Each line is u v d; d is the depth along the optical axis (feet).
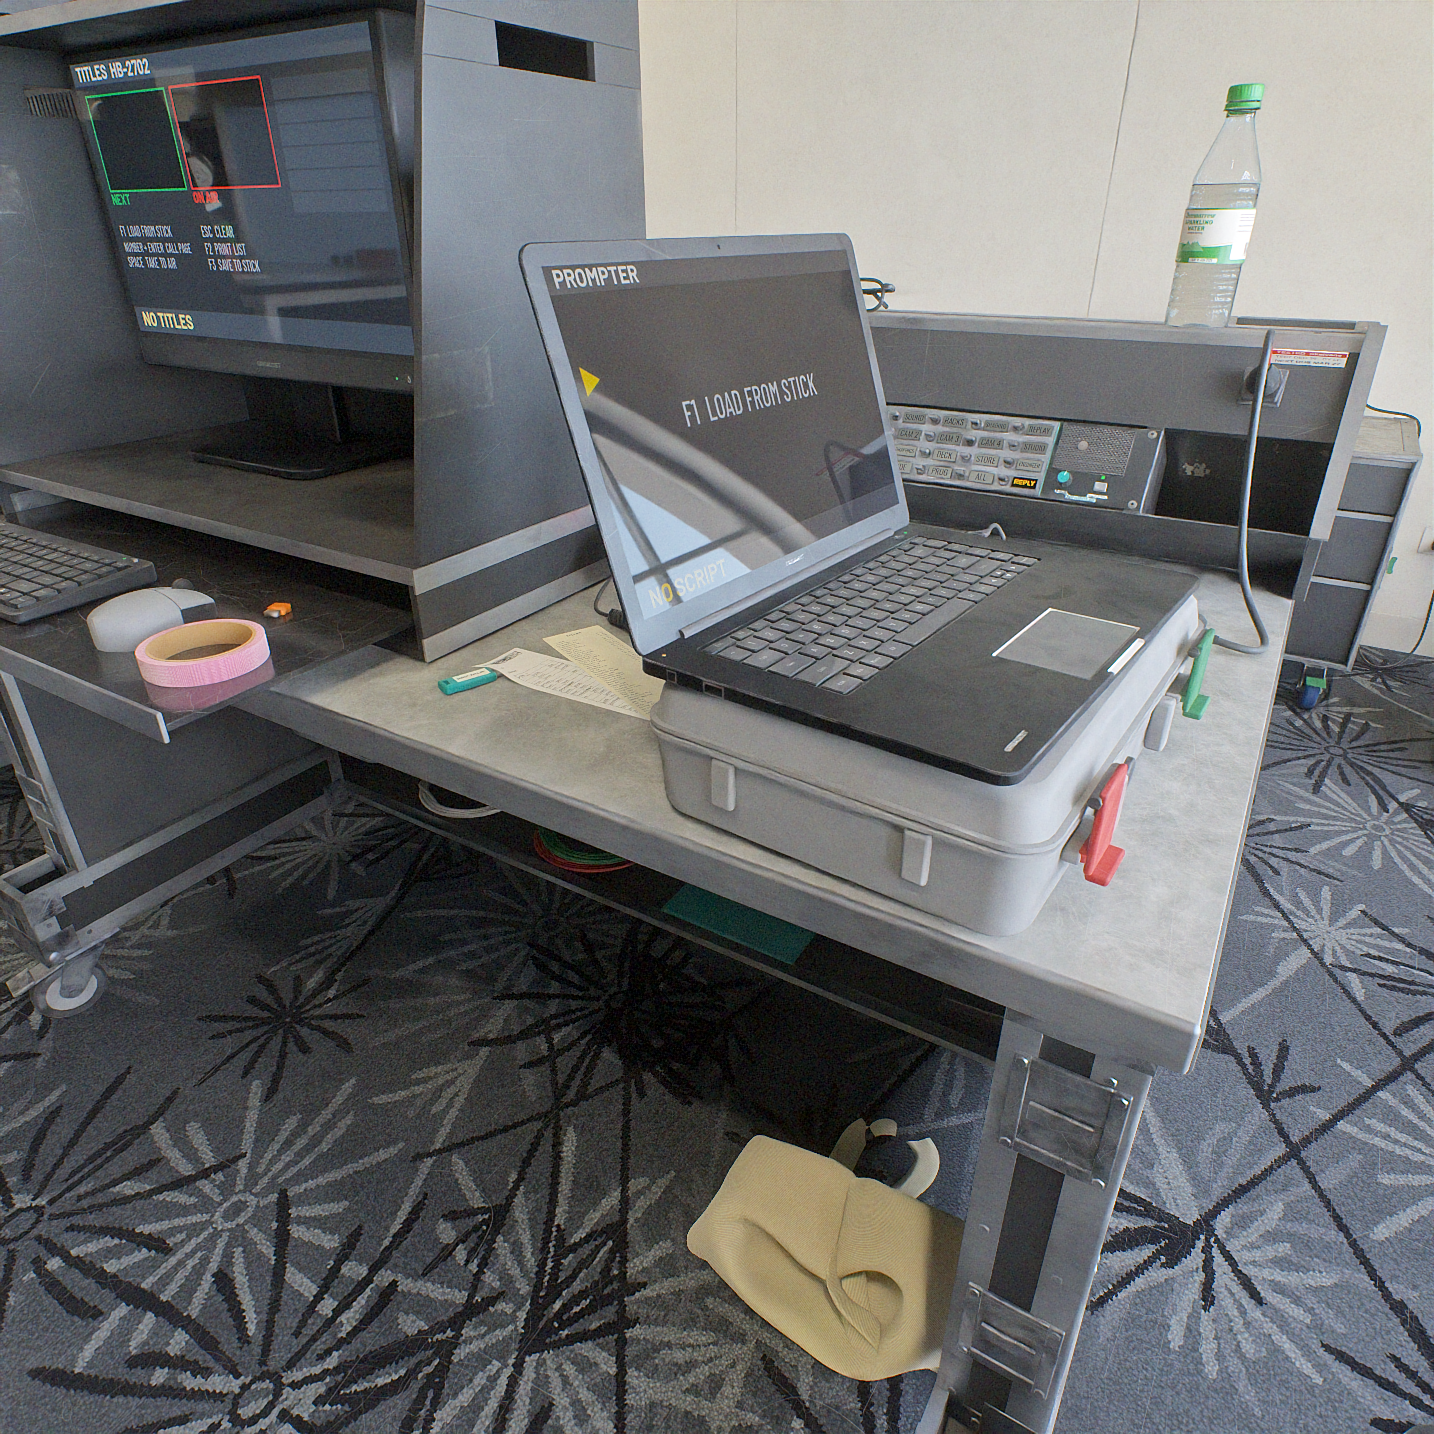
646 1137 4.205
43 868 4.679
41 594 2.825
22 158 3.613
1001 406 3.471
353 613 2.834
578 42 2.978
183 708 2.290
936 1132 4.220
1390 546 6.967
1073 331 3.392
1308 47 7.526
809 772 1.763
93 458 3.895
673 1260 3.709
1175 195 8.362
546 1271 3.673
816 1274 3.389
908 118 9.239
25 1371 3.363
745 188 10.361
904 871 1.702
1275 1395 3.275
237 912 5.581
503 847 5.346
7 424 3.779
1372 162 7.597
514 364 2.783
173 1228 3.837
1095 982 1.623
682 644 1.974
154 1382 3.330
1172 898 1.821
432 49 2.302
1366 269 7.878
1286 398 3.054
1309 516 3.404
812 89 9.596
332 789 5.764
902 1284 3.194
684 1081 4.476
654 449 1.960
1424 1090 4.409
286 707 2.617
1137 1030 1.581
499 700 2.580
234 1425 3.210
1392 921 5.459
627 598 1.896
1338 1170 4.043
